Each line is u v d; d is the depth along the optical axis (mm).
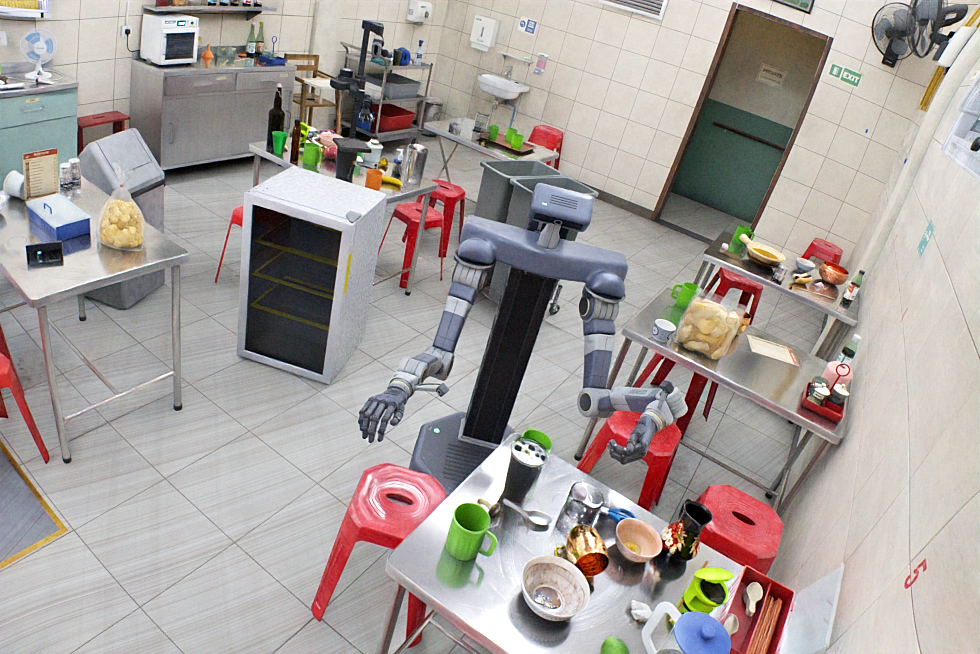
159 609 1806
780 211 5596
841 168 5186
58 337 2764
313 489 2383
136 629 1719
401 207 3883
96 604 1743
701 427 3330
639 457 1519
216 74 4301
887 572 1112
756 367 2456
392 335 3423
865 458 1762
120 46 4006
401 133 6254
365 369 3103
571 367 3555
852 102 4955
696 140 7100
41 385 2474
